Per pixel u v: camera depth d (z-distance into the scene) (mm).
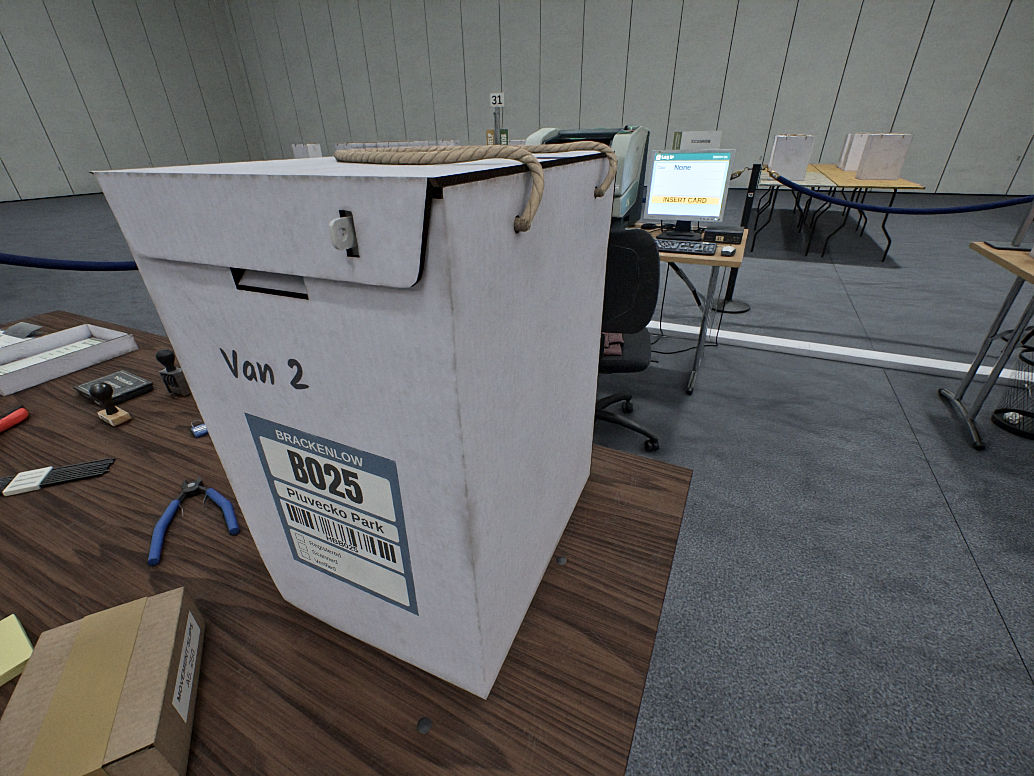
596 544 554
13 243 6413
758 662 1175
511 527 376
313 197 223
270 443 352
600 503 615
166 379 874
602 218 461
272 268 256
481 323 260
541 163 295
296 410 319
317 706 401
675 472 669
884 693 1105
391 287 235
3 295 4185
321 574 421
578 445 554
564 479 518
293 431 332
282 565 447
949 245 5280
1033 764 977
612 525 580
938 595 1334
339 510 356
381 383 271
